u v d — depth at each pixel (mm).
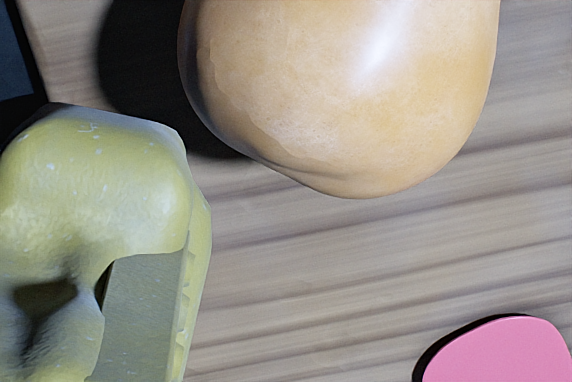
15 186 113
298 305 421
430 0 300
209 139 383
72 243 113
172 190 114
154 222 114
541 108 387
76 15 356
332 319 426
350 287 419
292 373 437
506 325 427
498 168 398
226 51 305
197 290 125
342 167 310
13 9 844
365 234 407
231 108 308
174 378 104
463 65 307
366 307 424
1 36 845
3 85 865
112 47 363
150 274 111
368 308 424
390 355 437
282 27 299
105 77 368
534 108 387
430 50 301
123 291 107
